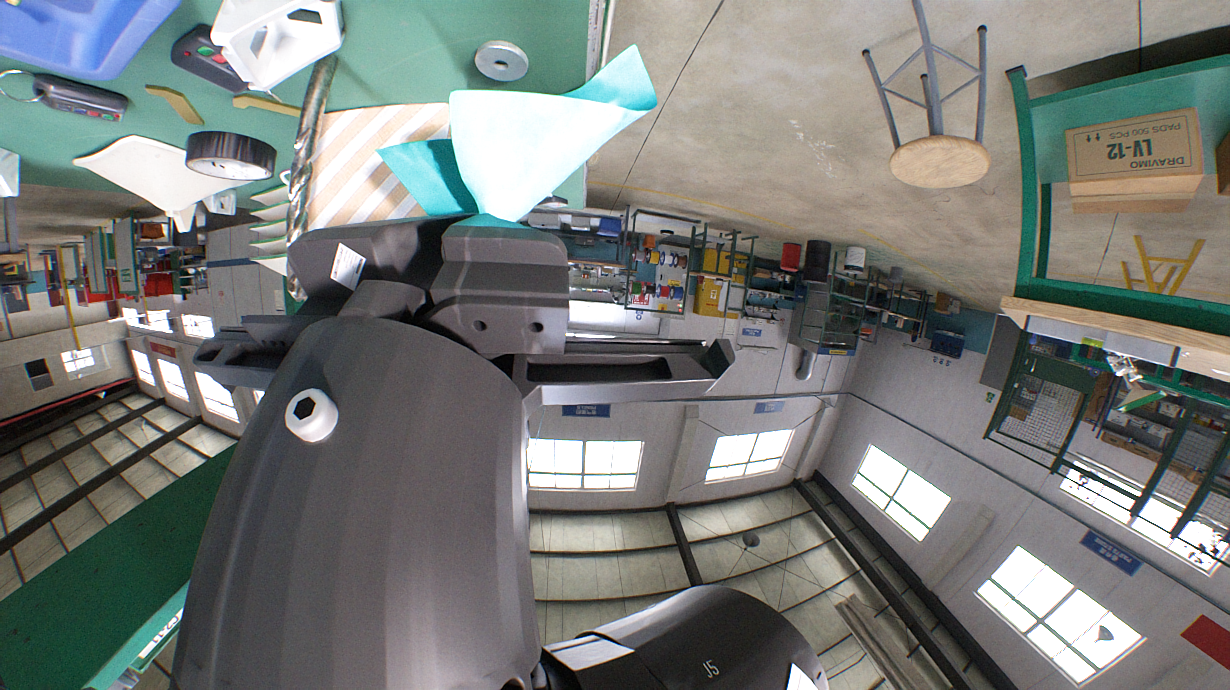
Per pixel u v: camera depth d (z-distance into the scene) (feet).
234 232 4.848
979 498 9.937
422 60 0.282
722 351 0.236
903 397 20.124
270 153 0.345
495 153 0.330
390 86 0.325
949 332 15.191
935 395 16.488
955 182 1.254
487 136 0.305
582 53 0.327
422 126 0.440
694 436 23.794
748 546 12.151
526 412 0.194
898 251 7.753
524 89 0.428
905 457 18.517
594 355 0.224
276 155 0.381
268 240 0.643
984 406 11.479
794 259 12.068
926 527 13.980
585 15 0.241
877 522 19.460
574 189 1.183
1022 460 7.315
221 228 4.501
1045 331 0.804
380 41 0.206
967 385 13.342
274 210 0.636
